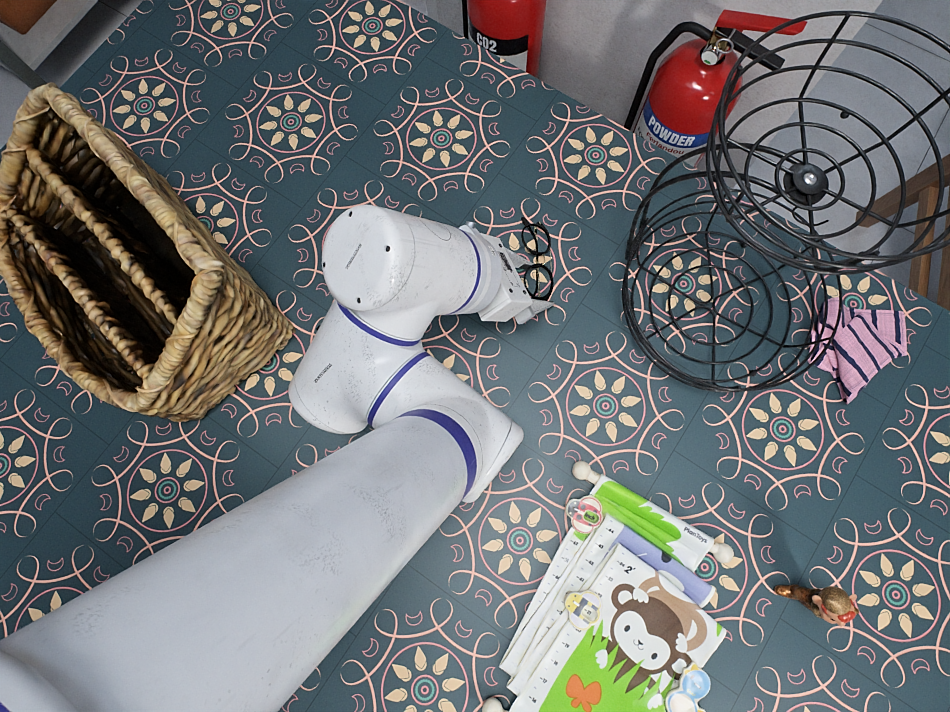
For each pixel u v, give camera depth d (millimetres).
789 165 1780
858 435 810
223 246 895
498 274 662
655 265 874
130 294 867
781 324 849
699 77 930
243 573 266
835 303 831
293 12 994
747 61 1012
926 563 769
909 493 790
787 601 762
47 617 224
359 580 327
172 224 617
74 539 798
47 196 773
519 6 1000
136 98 960
